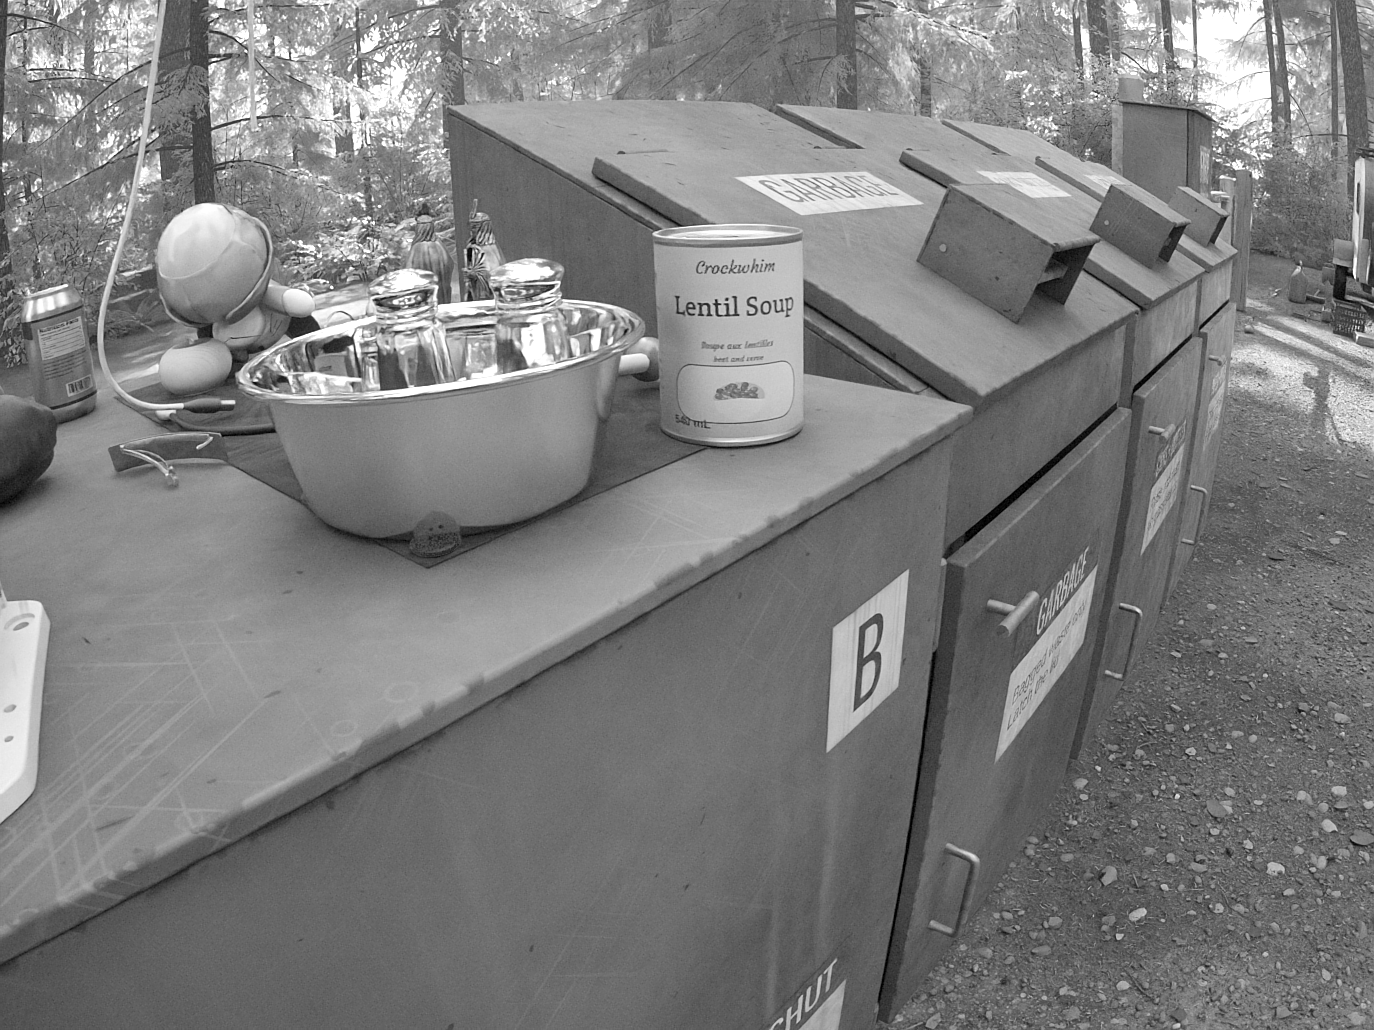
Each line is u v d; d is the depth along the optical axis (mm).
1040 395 894
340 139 21634
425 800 299
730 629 421
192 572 380
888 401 584
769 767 486
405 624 335
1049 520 938
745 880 501
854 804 596
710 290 470
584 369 393
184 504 462
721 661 422
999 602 827
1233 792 1474
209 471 513
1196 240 1842
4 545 416
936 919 1033
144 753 253
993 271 870
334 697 289
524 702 327
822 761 537
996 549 814
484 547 397
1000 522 840
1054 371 917
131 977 212
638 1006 447
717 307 473
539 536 406
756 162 1042
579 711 352
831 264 834
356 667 307
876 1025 1118
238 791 240
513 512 403
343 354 493
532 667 318
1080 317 976
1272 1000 1009
